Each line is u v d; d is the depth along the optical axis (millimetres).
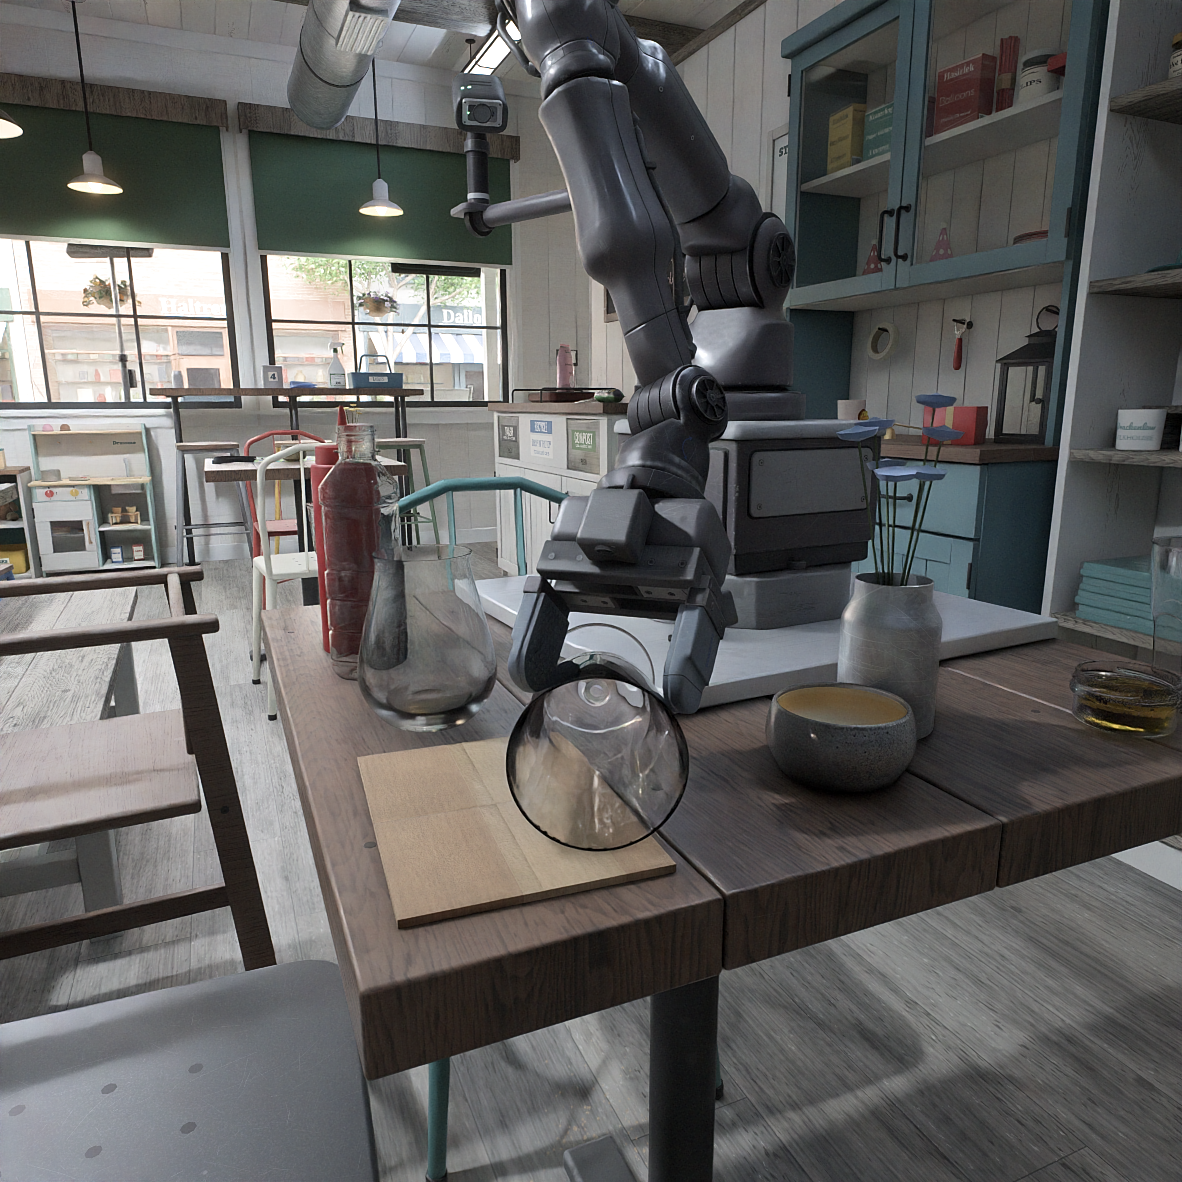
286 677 681
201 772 1010
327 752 534
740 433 704
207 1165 587
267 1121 623
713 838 427
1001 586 1969
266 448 5438
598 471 3523
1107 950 1545
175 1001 748
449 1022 334
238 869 1038
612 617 790
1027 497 1946
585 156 516
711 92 3558
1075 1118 1184
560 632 508
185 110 4818
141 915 1417
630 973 365
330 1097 644
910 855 420
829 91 2665
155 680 3075
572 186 528
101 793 1047
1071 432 1835
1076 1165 1111
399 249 5480
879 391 2788
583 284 6051
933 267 2183
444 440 5878
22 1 4474
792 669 637
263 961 1061
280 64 5054
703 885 386
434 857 402
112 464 5088
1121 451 1748
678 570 455
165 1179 577
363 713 601
